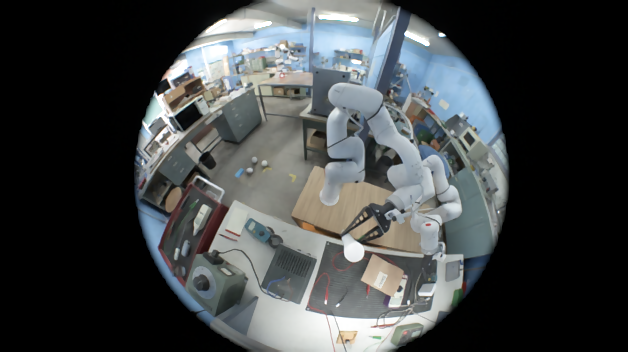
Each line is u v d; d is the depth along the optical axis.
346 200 0.712
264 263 0.438
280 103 3.102
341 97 0.322
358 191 0.754
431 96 2.573
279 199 1.465
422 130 2.494
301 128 2.373
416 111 3.010
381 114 0.324
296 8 1.198
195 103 0.861
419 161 0.275
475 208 0.792
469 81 0.951
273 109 2.852
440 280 0.369
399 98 4.151
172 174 0.808
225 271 0.307
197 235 0.431
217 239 0.453
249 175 1.623
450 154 1.671
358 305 0.352
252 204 1.384
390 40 0.412
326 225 0.617
